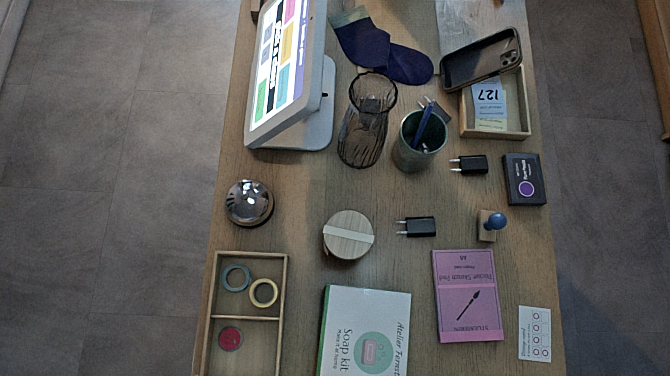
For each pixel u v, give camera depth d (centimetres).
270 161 72.7
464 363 64.8
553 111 184.3
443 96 78.5
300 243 68.8
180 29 185.8
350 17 82.0
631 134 183.3
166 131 171.1
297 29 57.9
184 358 146.4
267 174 72.0
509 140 76.6
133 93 175.3
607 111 186.0
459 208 72.2
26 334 145.5
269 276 66.5
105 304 150.1
